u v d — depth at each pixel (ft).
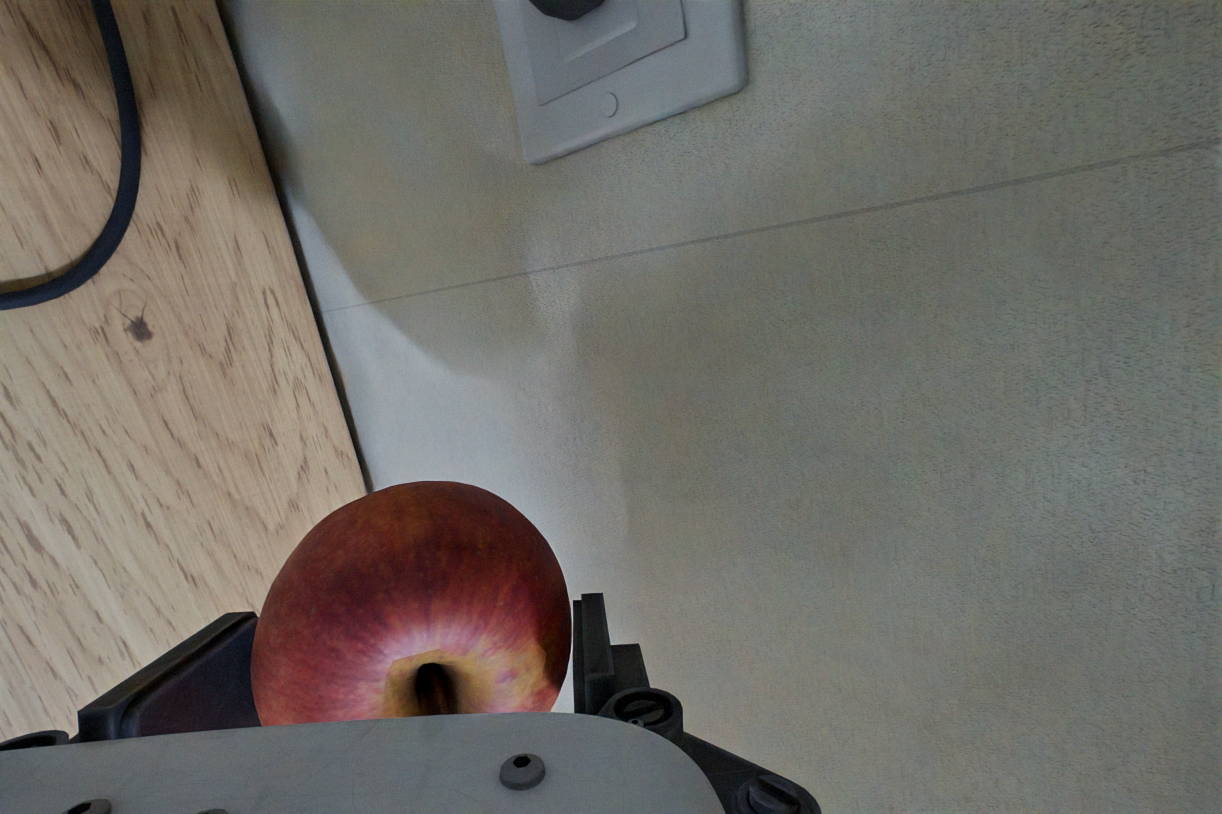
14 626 0.655
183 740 0.197
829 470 0.460
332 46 0.710
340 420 0.922
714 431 0.520
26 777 0.182
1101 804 0.408
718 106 0.427
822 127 0.386
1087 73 0.301
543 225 0.576
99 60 0.693
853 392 0.428
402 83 0.647
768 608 0.543
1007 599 0.404
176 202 0.750
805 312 0.433
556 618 0.398
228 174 0.793
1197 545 0.331
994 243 0.346
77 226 0.681
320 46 0.726
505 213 0.605
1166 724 0.368
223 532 0.803
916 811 0.507
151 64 0.729
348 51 0.692
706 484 0.544
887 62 0.352
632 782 0.173
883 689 0.490
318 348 0.892
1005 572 0.399
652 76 0.430
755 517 0.520
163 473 0.749
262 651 0.349
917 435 0.408
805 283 0.426
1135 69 0.290
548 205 0.563
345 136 0.752
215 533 0.796
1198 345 0.305
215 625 0.388
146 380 0.733
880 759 0.514
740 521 0.532
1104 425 0.340
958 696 0.449
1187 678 0.354
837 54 0.368
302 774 0.176
